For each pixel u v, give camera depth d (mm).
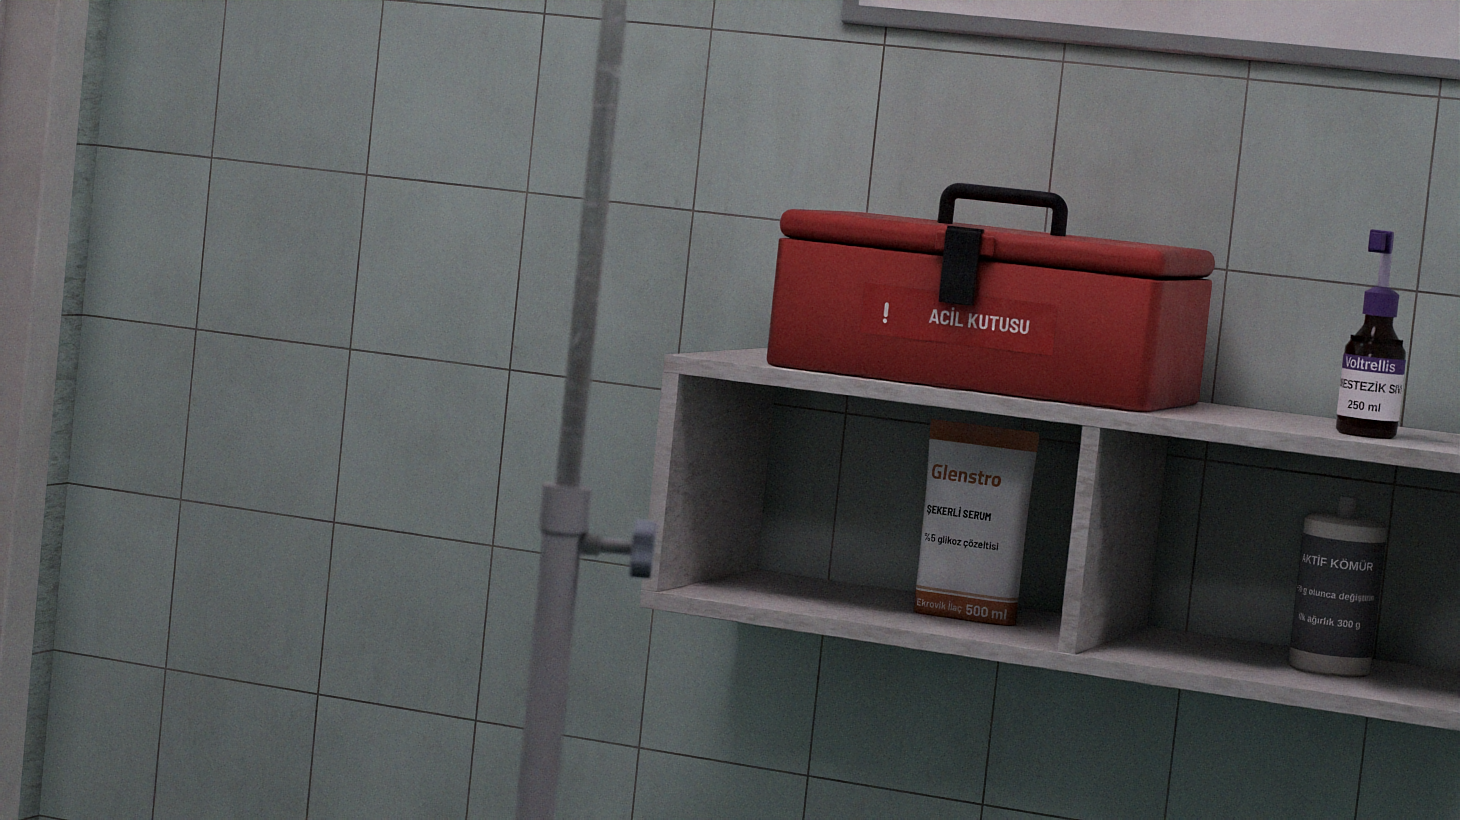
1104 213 3815
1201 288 3671
